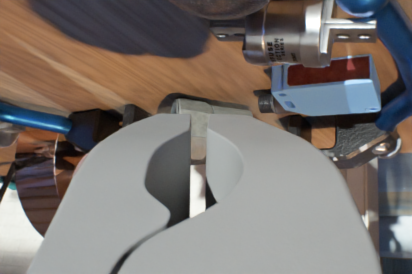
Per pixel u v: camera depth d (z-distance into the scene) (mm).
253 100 317
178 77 293
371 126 302
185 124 154
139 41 253
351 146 305
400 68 222
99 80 309
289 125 332
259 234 93
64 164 441
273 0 193
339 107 272
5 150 521
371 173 1688
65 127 366
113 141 133
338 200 104
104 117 363
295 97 265
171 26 235
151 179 124
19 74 312
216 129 148
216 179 148
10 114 352
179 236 92
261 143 133
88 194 105
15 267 2415
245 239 92
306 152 127
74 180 111
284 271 84
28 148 427
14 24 249
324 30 186
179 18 228
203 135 306
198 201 1962
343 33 187
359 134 304
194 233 93
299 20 183
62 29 249
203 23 230
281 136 141
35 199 424
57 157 456
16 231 2495
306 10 182
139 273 83
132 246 90
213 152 147
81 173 113
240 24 200
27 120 356
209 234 93
